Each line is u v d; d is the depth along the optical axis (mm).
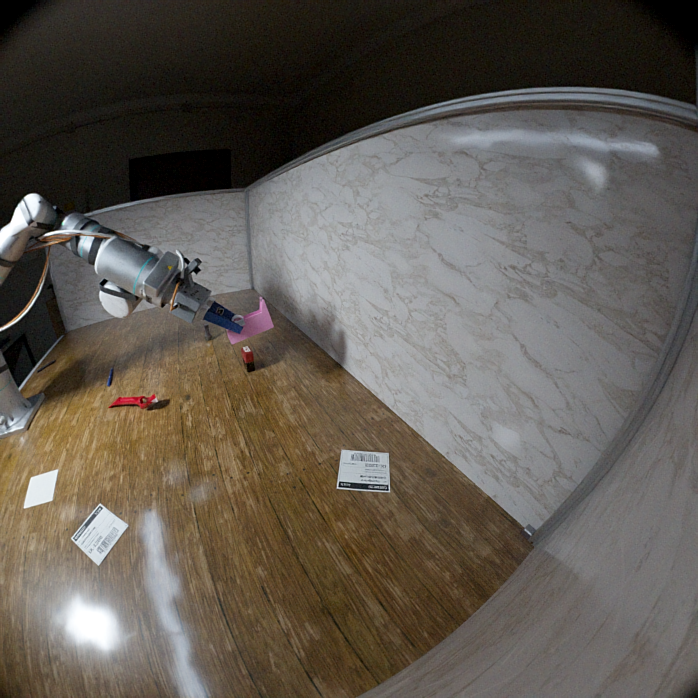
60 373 761
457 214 376
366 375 755
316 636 256
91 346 972
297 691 184
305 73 1405
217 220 1403
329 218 709
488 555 351
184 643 214
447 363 489
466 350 443
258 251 1436
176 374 795
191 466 497
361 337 729
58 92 533
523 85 559
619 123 119
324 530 406
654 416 156
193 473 483
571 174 205
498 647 104
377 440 593
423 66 846
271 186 1042
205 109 1615
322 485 486
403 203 466
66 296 1075
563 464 314
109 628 190
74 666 105
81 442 496
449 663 137
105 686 106
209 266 1517
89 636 163
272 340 1024
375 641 251
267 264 1331
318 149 623
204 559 337
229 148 1956
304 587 319
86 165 1294
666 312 160
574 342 276
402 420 653
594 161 172
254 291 1662
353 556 367
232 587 305
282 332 1092
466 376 456
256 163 2169
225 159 1997
